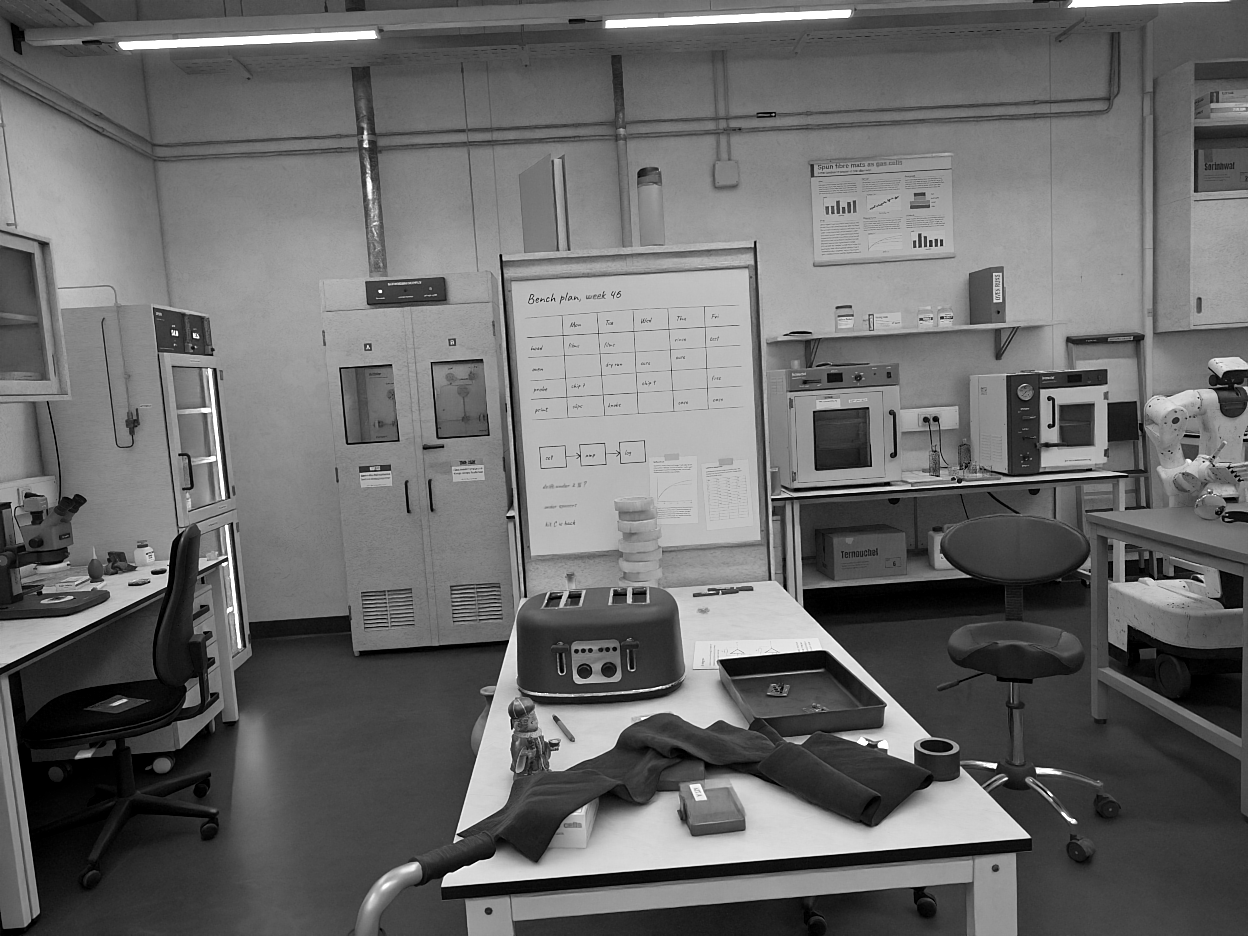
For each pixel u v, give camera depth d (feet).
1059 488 17.743
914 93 17.104
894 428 15.471
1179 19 17.197
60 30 12.512
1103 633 10.964
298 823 9.765
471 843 3.107
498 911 3.902
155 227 16.465
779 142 17.078
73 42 12.649
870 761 4.493
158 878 8.796
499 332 16.317
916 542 17.743
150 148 16.471
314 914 8.017
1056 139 17.319
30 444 12.327
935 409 17.503
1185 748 10.275
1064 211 17.468
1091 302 17.676
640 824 4.305
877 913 7.529
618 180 17.009
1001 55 17.108
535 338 8.848
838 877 3.964
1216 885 7.631
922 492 15.522
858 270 17.396
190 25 12.585
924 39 15.647
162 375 12.506
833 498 15.459
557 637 5.919
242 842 9.417
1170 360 17.870
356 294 15.320
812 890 3.964
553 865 3.985
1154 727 10.897
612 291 8.836
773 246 17.272
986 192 17.359
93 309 12.366
